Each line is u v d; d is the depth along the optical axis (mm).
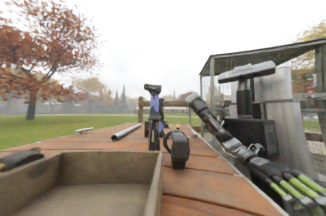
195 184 311
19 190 254
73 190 289
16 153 433
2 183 233
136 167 301
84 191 282
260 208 262
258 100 657
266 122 532
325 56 1401
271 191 614
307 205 288
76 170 313
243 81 603
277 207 275
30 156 406
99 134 1009
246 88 595
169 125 1823
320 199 287
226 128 626
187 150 348
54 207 250
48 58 10425
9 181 240
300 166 545
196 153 541
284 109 578
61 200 265
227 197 277
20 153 427
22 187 256
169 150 436
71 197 269
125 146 637
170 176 343
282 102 584
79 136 940
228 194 286
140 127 1507
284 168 334
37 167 272
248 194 296
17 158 401
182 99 43769
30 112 11925
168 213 227
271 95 618
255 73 541
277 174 328
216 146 1439
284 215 259
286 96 581
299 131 567
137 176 299
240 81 612
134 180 299
